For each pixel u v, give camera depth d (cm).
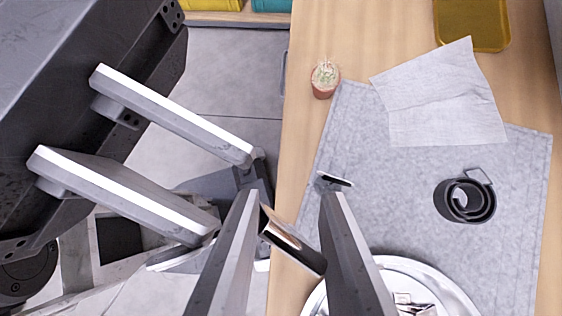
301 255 7.0
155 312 112.0
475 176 40.6
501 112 43.2
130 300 113.7
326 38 48.3
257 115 131.1
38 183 7.5
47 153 6.9
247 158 8.0
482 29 46.7
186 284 114.0
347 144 42.9
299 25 49.3
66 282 34.4
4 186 6.7
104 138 9.4
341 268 5.7
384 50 47.1
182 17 10.2
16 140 6.4
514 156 41.0
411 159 41.7
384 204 40.3
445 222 39.2
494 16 47.2
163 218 7.2
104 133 9.5
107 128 9.5
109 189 7.0
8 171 6.6
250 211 7.7
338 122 43.9
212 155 127.3
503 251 37.9
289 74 46.9
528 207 39.1
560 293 36.6
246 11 131.9
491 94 43.9
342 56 47.2
